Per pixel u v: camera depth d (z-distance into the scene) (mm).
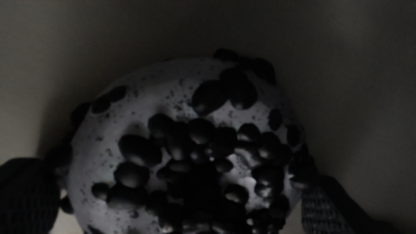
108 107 96
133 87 97
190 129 98
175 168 103
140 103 95
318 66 137
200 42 121
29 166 102
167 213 108
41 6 104
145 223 106
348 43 138
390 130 158
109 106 96
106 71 115
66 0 106
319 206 129
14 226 89
